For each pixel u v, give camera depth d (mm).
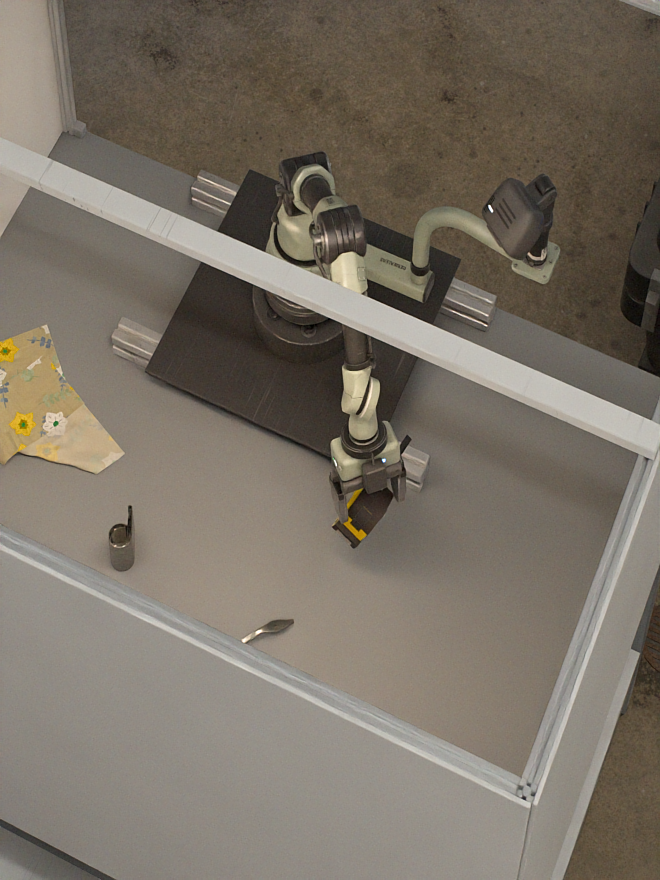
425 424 3233
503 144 4683
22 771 2725
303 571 3097
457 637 3043
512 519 3147
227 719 2324
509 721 2975
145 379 3270
